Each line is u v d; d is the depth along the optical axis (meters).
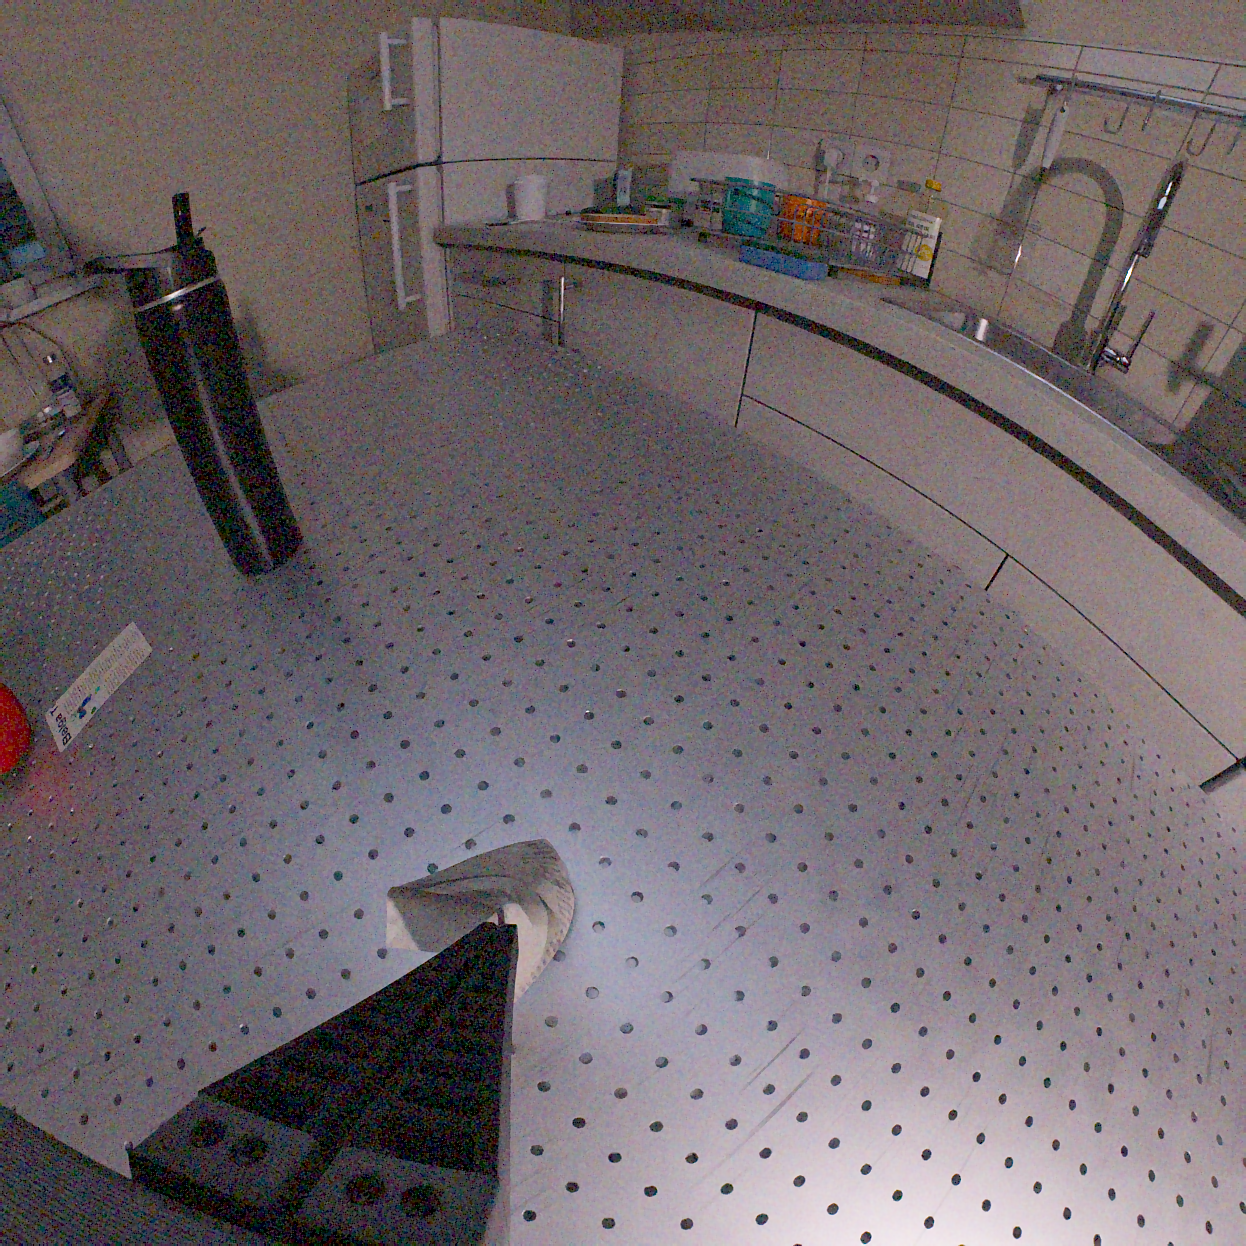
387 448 0.507
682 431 0.549
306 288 1.202
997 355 0.389
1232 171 0.243
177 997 0.151
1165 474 0.261
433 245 0.934
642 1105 0.158
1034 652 0.357
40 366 0.691
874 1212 0.109
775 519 0.449
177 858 0.205
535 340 0.758
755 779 0.281
